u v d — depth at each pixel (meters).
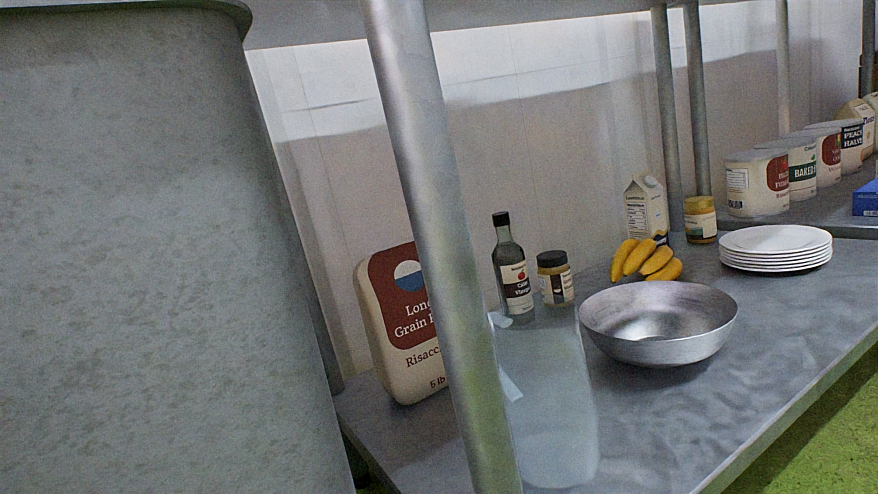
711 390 0.661
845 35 2.325
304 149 1.030
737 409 0.612
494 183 1.310
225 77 0.296
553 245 1.457
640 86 1.577
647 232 1.171
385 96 0.297
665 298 0.855
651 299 0.867
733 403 0.625
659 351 0.669
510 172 1.332
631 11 1.248
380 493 0.907
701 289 0.806
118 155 0.269
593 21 1.441
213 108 0.292
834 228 1.178
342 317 1.121
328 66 1.042
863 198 1.179
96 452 0.285
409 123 0.294
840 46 2.308
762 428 0.573
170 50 0.275
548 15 1.060
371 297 0.731
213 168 0.296
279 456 0.346
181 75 0.280
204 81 0.287
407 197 0.314
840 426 0.829
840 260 0.973
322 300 1.091
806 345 0.715
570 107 1.430
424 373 0.790
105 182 0.268
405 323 0.759
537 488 0.556
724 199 1.925
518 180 1.351
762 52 1.949
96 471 0.287
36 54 0.245
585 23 1.426
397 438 0.709
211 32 0.288
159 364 0.296
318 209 1.062
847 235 1.159
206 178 0.295
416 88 0.289
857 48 2.402
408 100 0.290
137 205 0.278
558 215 1.454
